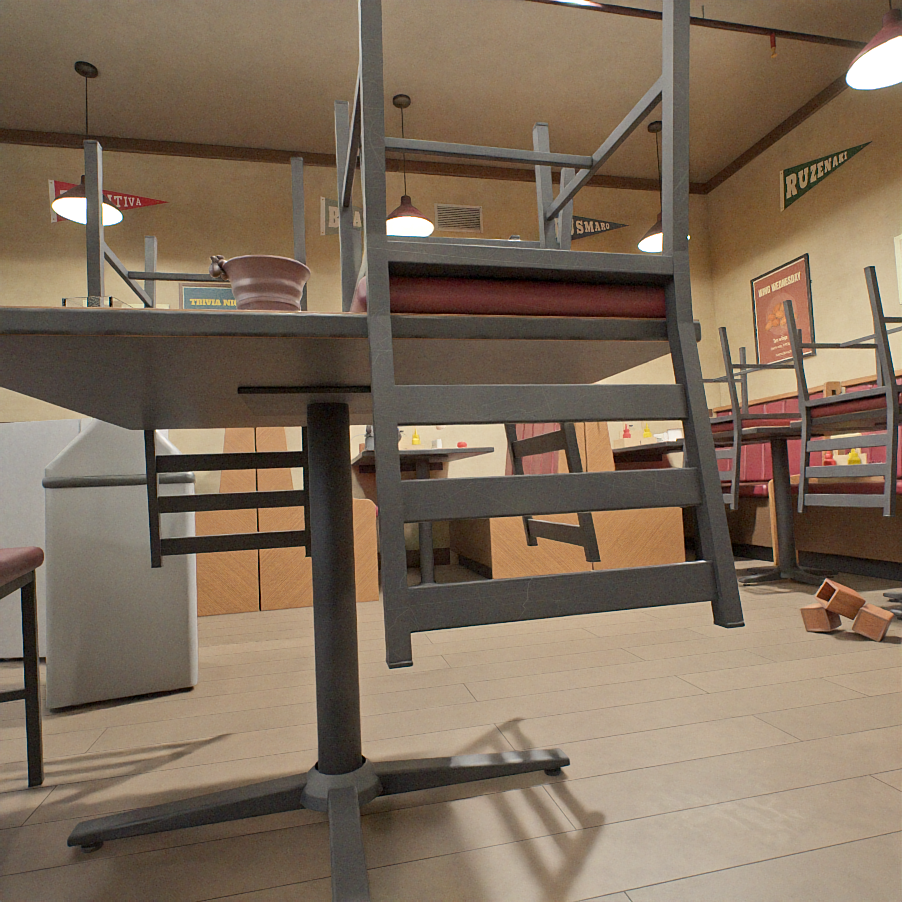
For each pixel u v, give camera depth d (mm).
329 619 1038
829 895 782
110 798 1124
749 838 911
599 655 1889
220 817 990
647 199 4768
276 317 642
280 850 936
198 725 1463
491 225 4457
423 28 3088
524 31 3141
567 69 3447
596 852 894
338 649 1037
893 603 2412
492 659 1899
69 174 3833
